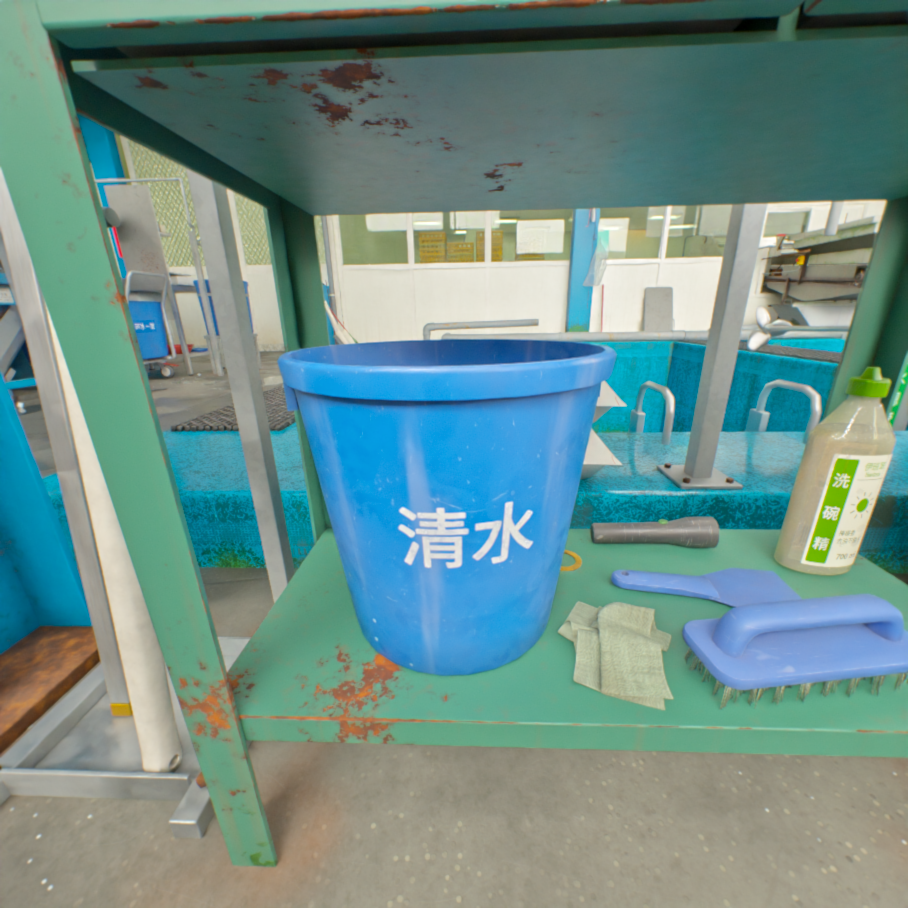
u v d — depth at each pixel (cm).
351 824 44.4
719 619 38.9
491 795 46.9
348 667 39.6
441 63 20.3
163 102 23.6
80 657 63.8
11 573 66.2
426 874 40.4
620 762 50.1
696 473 85.3
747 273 72.4
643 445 109.5
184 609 30.5
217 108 24.3
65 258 22.5
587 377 29.0
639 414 121.4
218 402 266.3
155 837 43.6
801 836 42.8
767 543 59.2
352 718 34.6
